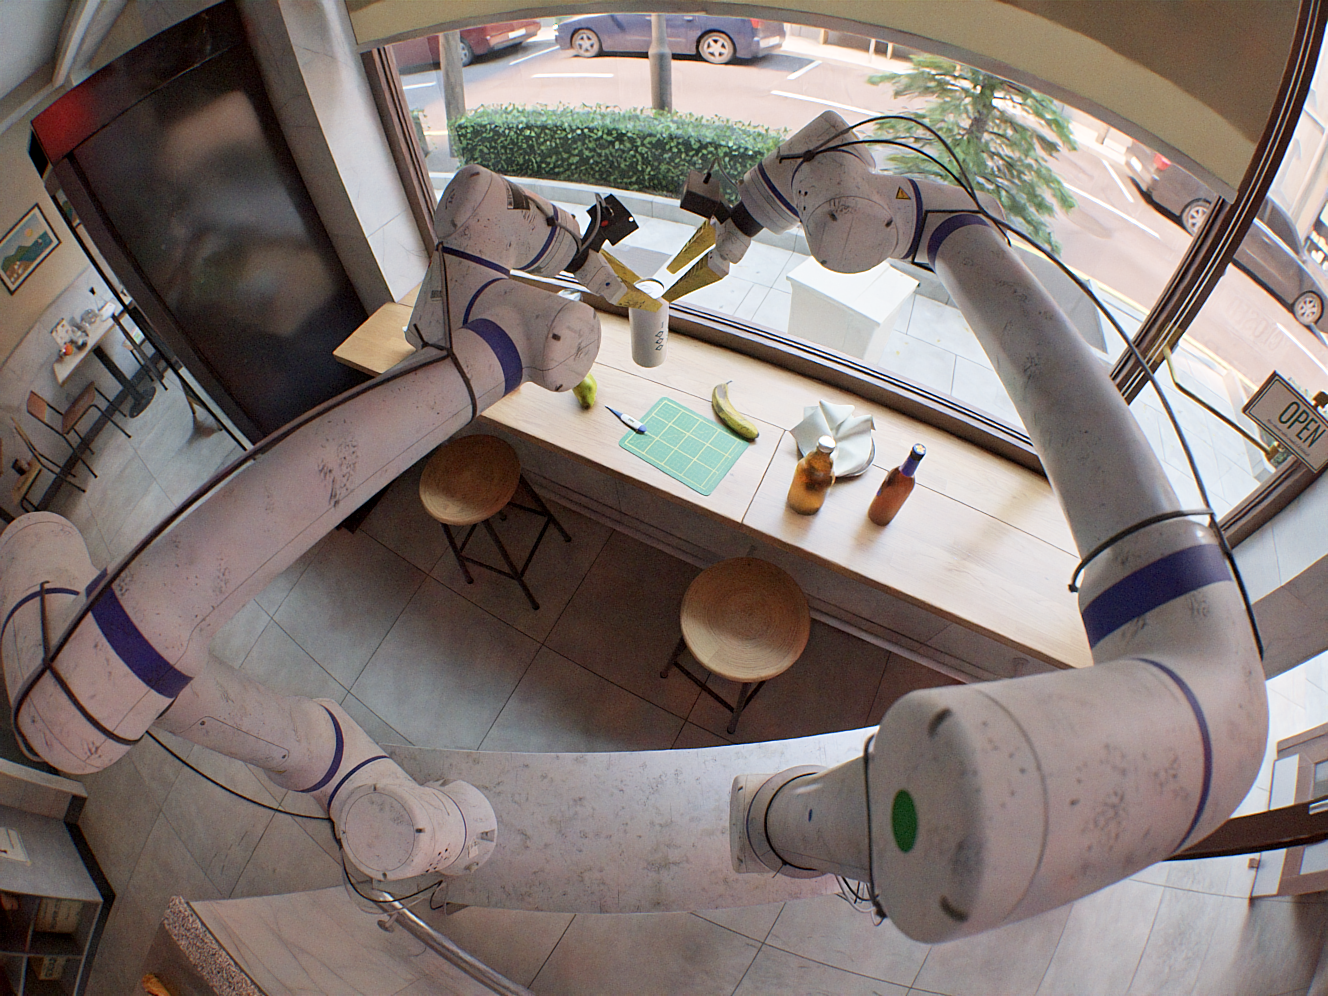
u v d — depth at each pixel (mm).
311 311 1412
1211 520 191
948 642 1503
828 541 990
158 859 1204
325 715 669
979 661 1494
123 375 2498
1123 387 749
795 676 1643
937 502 1020
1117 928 931
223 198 954
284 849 1326
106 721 204
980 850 128
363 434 378
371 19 795
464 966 1106
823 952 1144
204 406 1577
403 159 1215
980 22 426
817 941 1168
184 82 658
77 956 674
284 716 568
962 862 131
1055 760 139
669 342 1310
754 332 1232
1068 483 282
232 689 472
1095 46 345
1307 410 373
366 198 1221
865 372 1151
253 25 703
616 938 1220
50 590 221
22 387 1850
